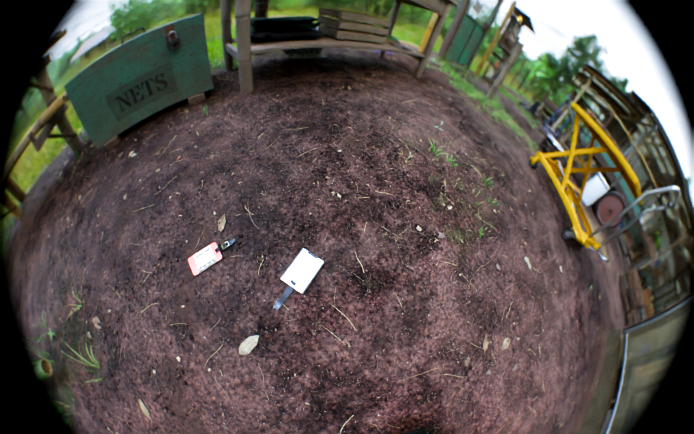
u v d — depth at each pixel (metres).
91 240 0.278
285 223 0.486
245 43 0.559
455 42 2.125
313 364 0.338
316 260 0.445
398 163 0.698
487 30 2.060
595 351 0.400
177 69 0.498
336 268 0.458
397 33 4.249
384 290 0.452
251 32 0.621
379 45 1.041
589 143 1.217
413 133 0.833
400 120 0.872
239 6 0.400
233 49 0.680
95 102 0.257
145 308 0.283
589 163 0.748
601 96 2.324
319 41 0.825
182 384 0.231
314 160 0.618
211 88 0.701
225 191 0.496
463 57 2.561
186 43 0.434
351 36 0.920
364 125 0.781
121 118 0.426
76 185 0.310
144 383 0.186
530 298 0.521
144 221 0.382
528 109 2.679
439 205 0.635
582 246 0.796
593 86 2.210
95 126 0.320
